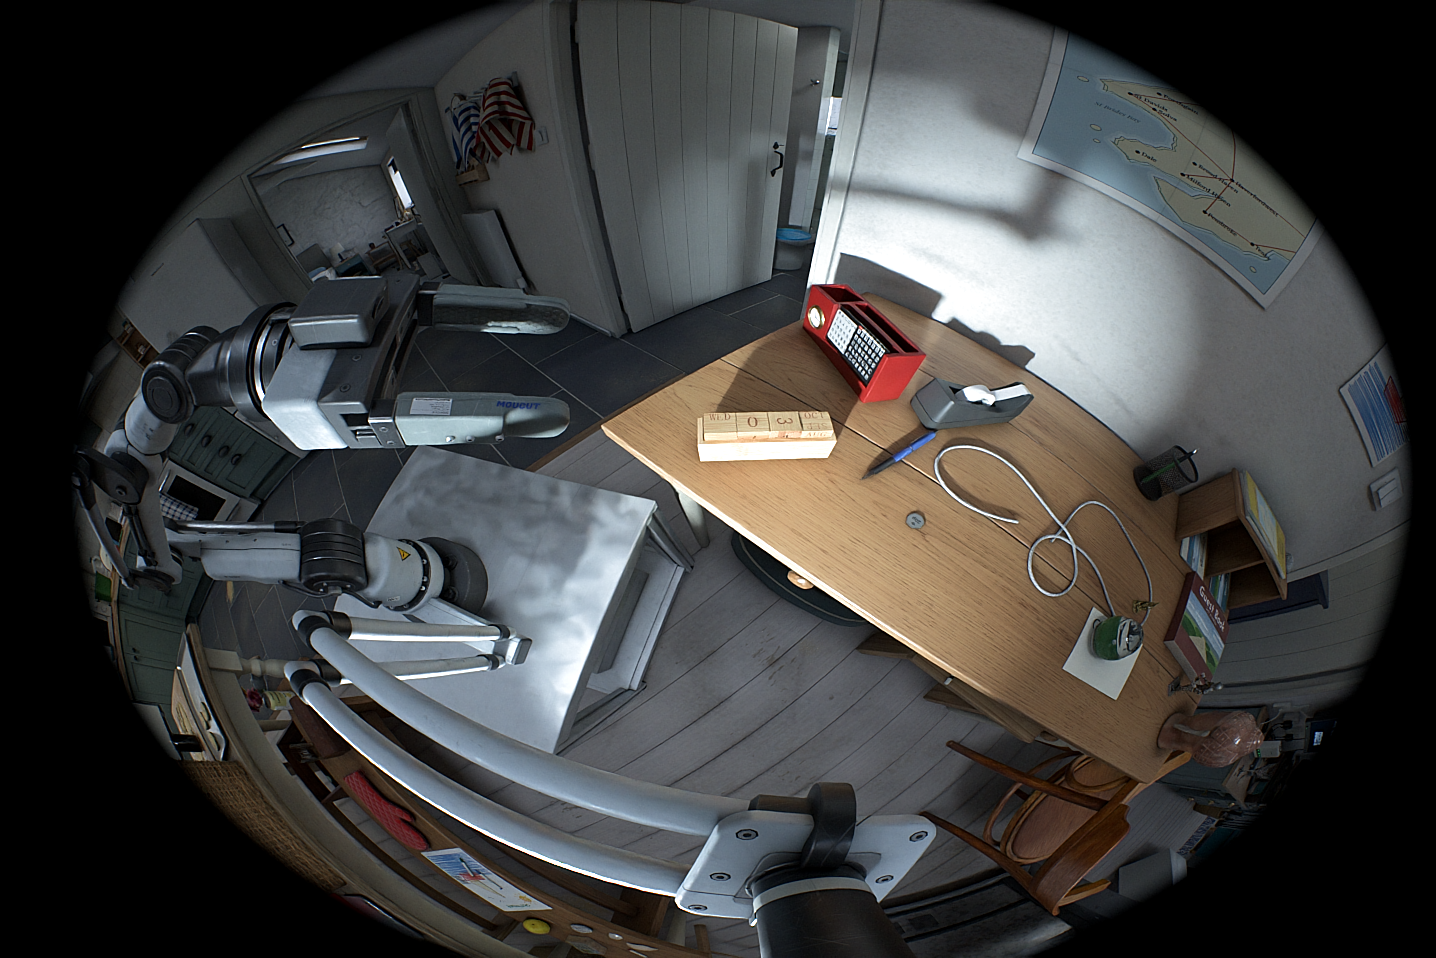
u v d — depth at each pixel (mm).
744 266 1642
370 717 519
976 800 616
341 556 222
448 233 1333
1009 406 410
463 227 1307
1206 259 122
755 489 381
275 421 67
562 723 342
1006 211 300
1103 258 258
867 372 408
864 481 390
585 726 438
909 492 384
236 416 652
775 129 823
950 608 320
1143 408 385
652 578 893
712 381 456
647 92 432
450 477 510
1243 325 139
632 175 798
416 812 259
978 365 505
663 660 916
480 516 479
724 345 1543
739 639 955
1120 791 179
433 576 340
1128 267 238
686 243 1274
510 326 162
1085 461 420
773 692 876
